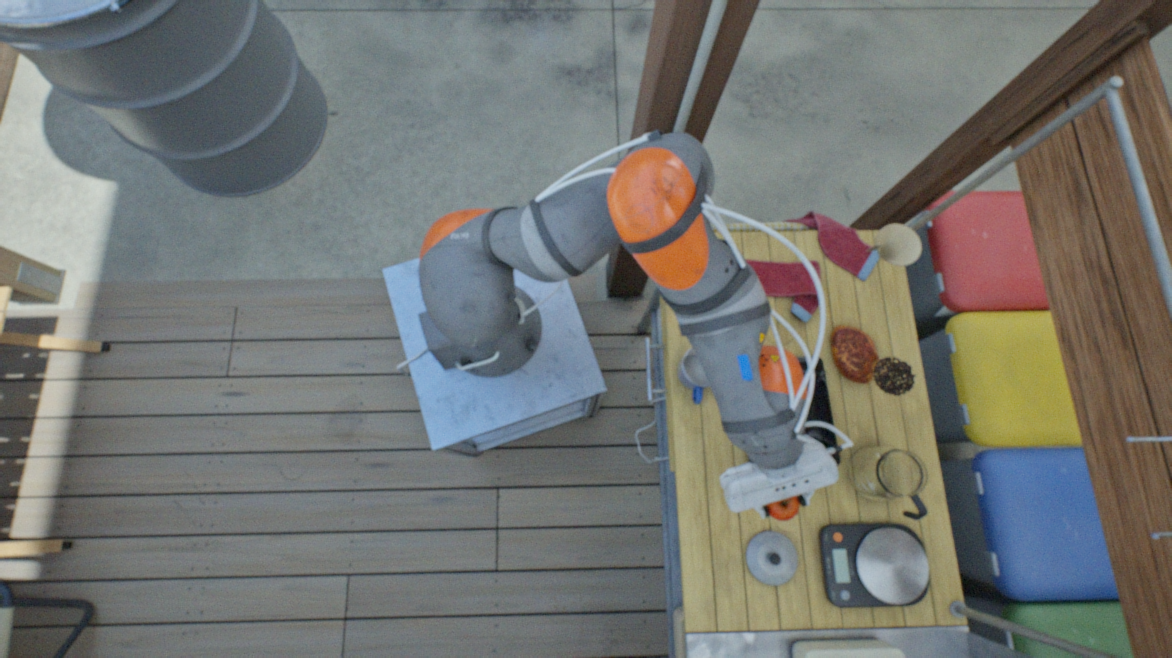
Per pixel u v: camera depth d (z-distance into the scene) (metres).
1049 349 1.483
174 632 1.779
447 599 1.816
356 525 1.868
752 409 0.890
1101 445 0.954
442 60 2.342
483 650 1.781
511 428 1.808
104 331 2.020
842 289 1.322
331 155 2.223
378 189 2.189
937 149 1.330
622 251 1.678
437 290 1.018
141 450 1.918
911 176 1.430
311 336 2.027
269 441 1.932
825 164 2.248
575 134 2.264
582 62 2.351
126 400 1.959
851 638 1.135
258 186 2.151
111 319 2.031
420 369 1.414
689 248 0.787
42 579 1.812
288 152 2.105
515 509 1.889
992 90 2.349
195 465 1.908
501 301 1.041
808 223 1.412
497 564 1.847
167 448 1.921
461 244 1.012
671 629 1.543
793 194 2.212
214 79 1.686
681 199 0.766
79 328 2.021
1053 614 1.330
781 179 2.228
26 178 2.177
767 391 0.921
